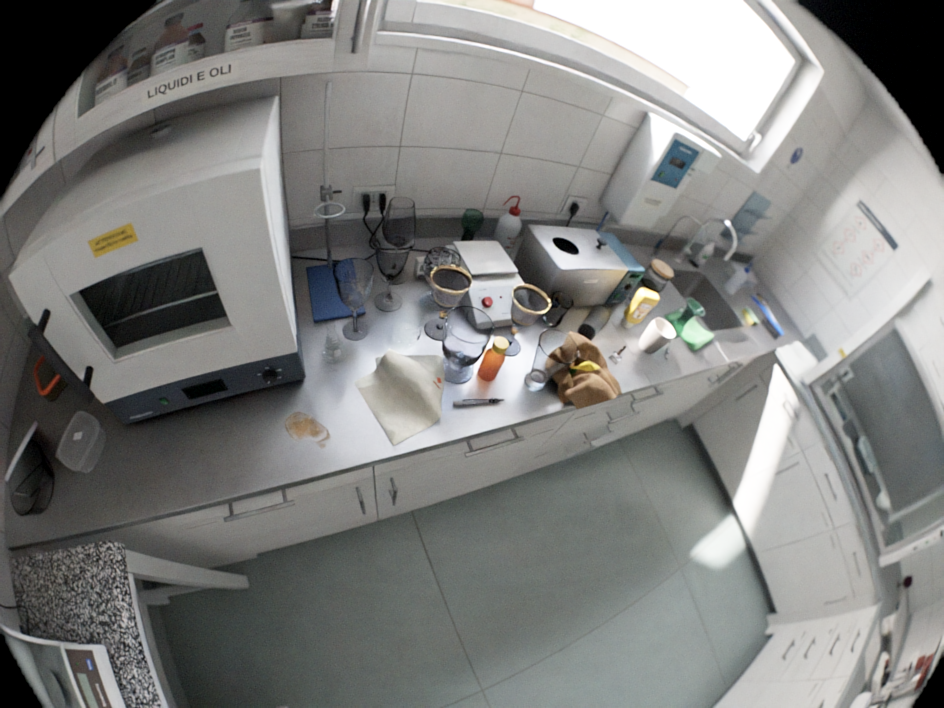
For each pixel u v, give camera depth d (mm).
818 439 1301
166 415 565
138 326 480
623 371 950
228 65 226
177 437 554
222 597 1093
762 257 1813
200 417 588
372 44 457
